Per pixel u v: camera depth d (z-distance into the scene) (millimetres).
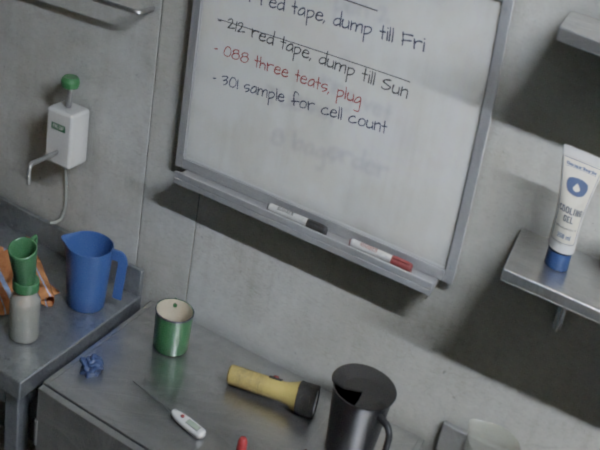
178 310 1902
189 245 1942
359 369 1635
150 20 1862
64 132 1995
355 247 1623
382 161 1587
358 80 1580
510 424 1545
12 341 1843
